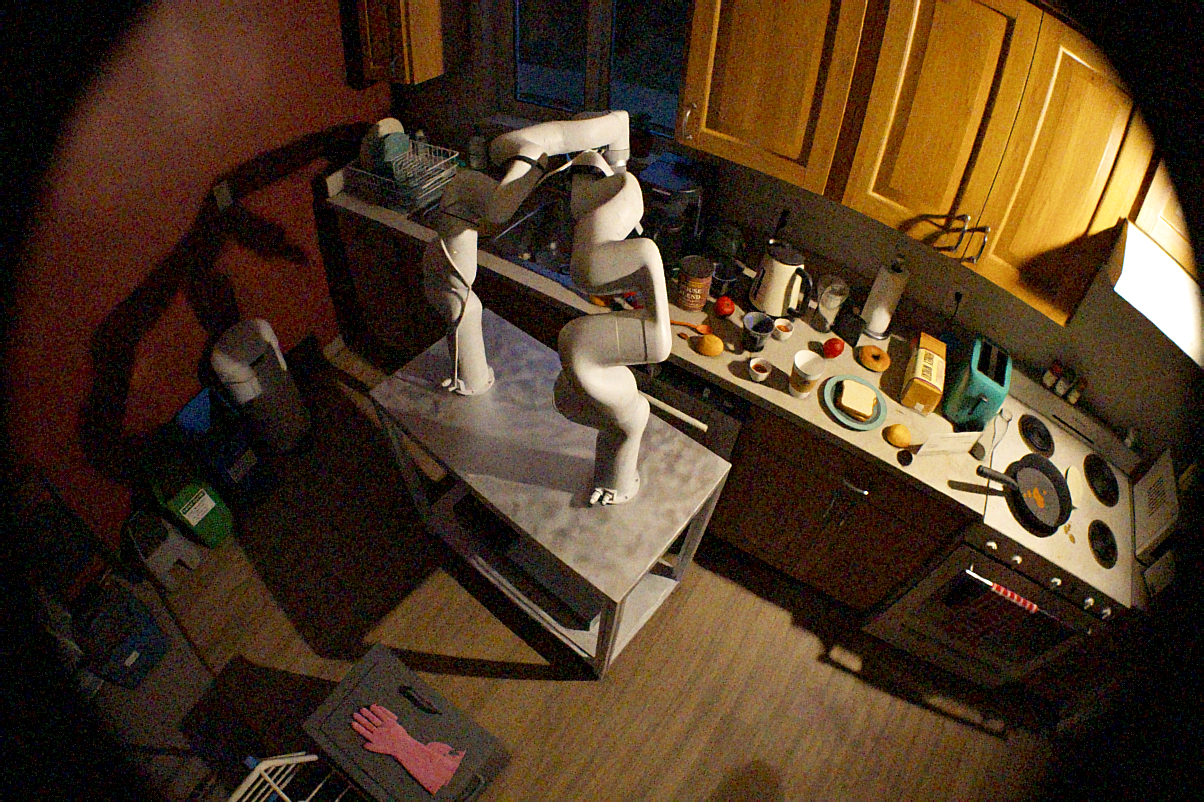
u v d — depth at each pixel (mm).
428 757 1095
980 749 1472
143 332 1635
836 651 1847
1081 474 1298
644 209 2038
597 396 881
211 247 1803
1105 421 1330
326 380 2635
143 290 1565
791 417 1442
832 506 1536
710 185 1647
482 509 1944
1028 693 1595
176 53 1193
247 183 1823
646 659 1844
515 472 1355
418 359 1589
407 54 1730
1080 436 1384
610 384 892
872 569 1661
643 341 832
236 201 1816
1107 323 1165
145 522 1753
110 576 1609
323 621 1832
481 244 1859
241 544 1994
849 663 1810
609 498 1292
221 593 1827
